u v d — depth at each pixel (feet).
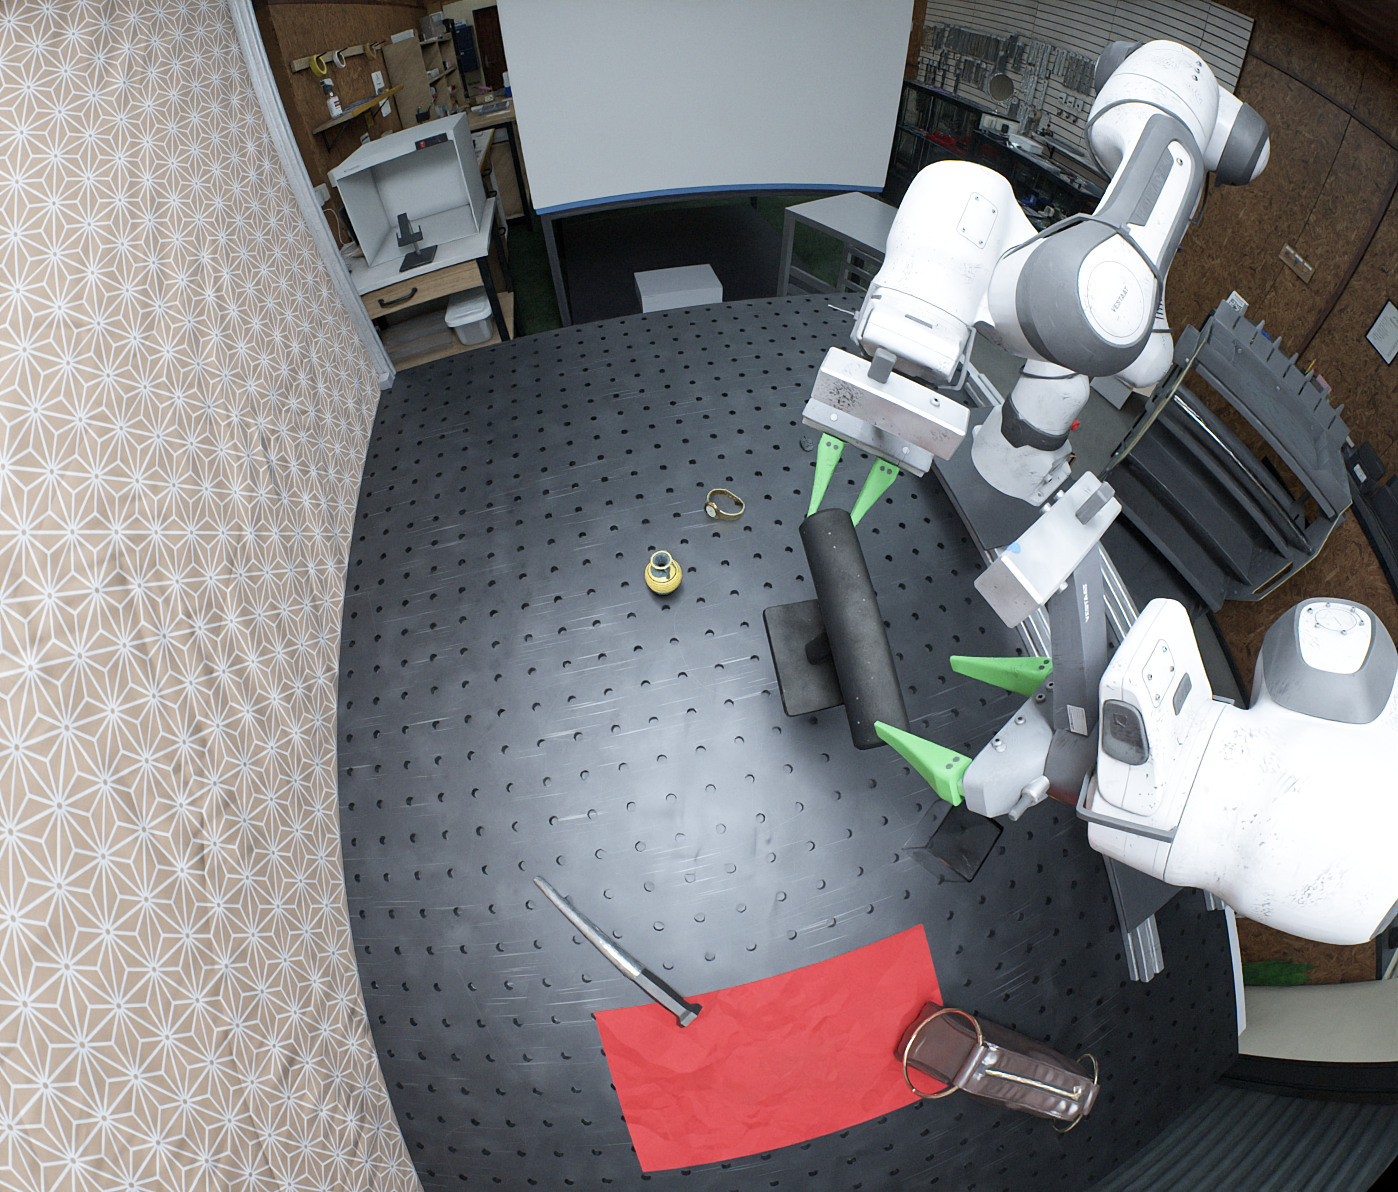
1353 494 2.335
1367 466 2.135
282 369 2.026
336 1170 0.700
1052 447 2.191
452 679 2.240
